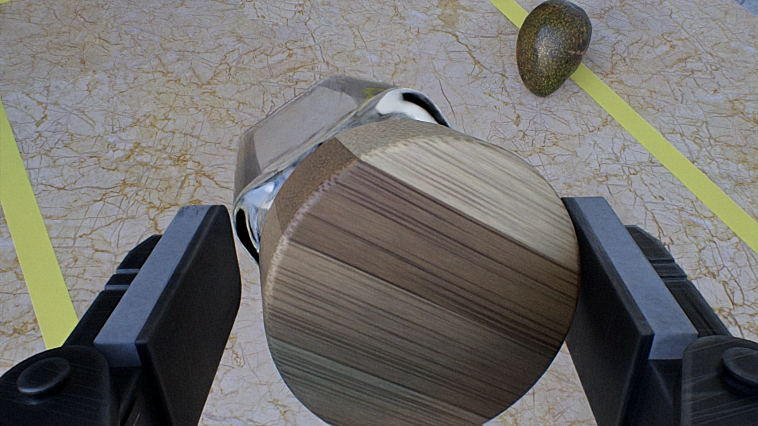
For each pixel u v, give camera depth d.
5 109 0.577
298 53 0.639
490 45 0.658
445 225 0.079
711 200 0.546
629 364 0.070
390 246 0.078
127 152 0.553
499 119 0.594
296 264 0.076
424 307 0.082
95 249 0.493
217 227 0.096
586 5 0.705
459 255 0.081
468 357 0.086
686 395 0.057
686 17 0.699
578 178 0.555
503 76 0.630
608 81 0.632
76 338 0.075
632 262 0.079
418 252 0.079
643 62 0.651
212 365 0.092
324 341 0.080
